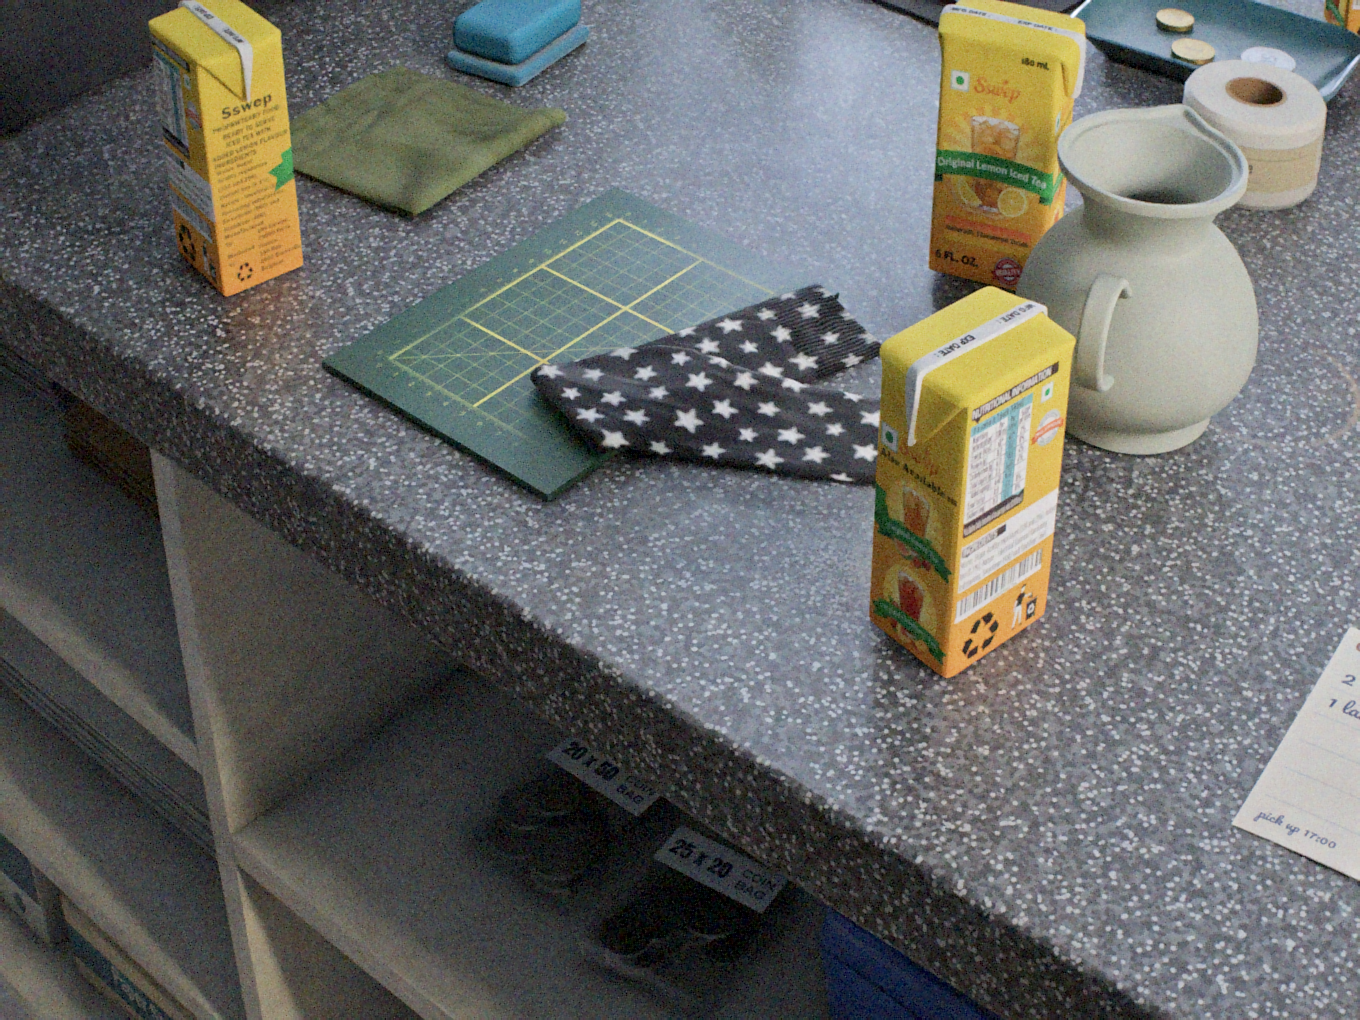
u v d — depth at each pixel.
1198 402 0.800
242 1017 1.219
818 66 1.091
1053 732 0.708
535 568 0.777
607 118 1.047
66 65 1.054
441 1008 1.008
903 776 0.693
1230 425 0.844
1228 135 0.962
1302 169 0.969
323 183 1.000
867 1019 0.963
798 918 1.051
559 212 0.976
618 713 0.740
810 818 0.690
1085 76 1.086
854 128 1.038
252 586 1.044
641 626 0.752
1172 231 0.783
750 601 0.762
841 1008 0.976
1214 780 0.689
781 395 0.854
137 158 1.025
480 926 1.048
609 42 1.114
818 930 1.045
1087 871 0.659
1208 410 0.806
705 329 0.887
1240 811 0.677
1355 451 0.831
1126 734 0.707
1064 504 0.805
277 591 1.060
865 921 0.692
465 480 0.818
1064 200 0.984
